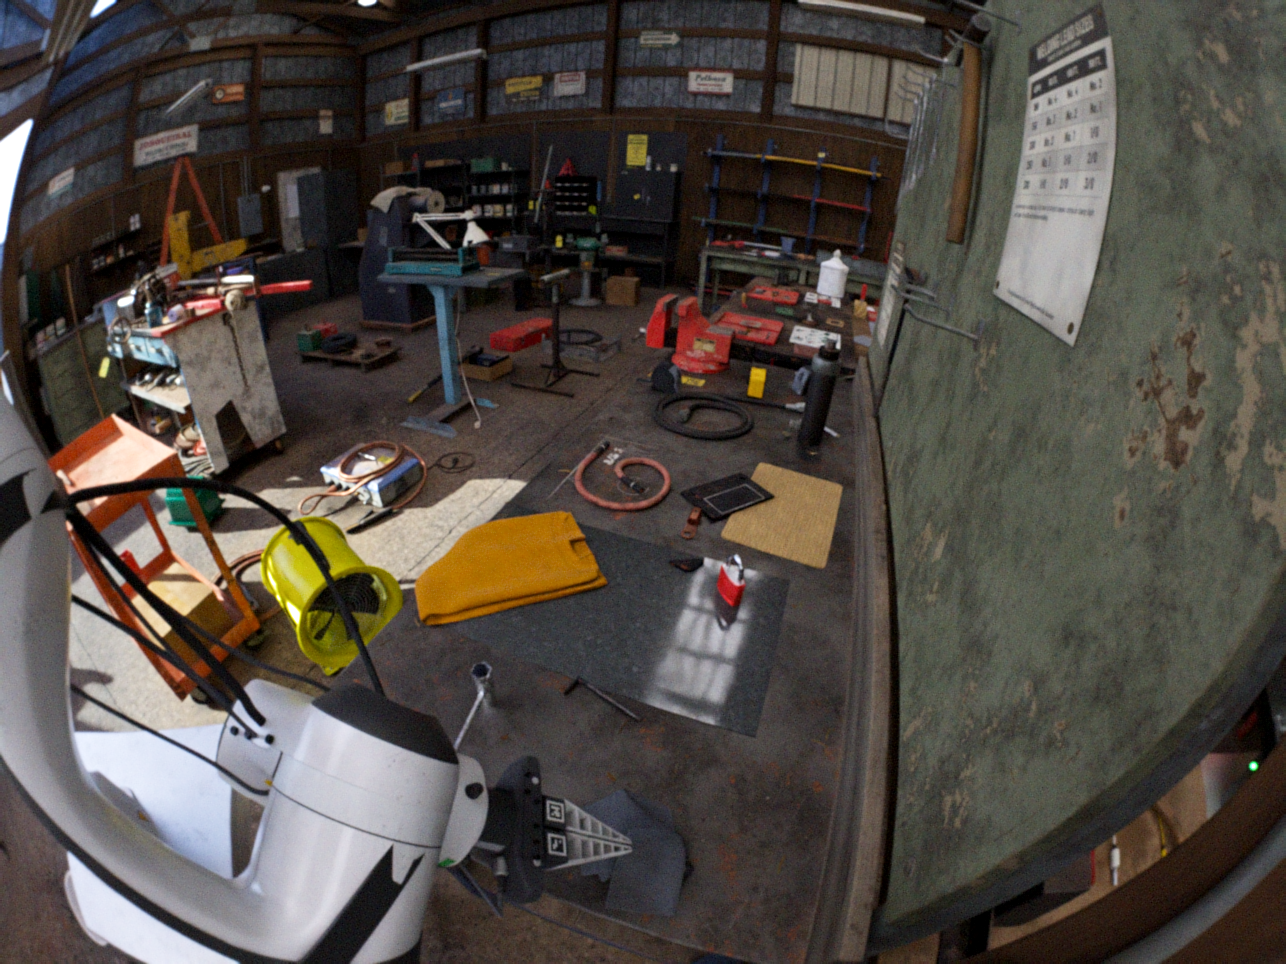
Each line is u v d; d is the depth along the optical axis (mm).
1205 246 115
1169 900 53
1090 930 85
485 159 6458
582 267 5480
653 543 854
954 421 518
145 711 1143
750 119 5571
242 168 5276
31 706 63
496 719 557
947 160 672
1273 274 64
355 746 193
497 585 726
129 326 1724
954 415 521
